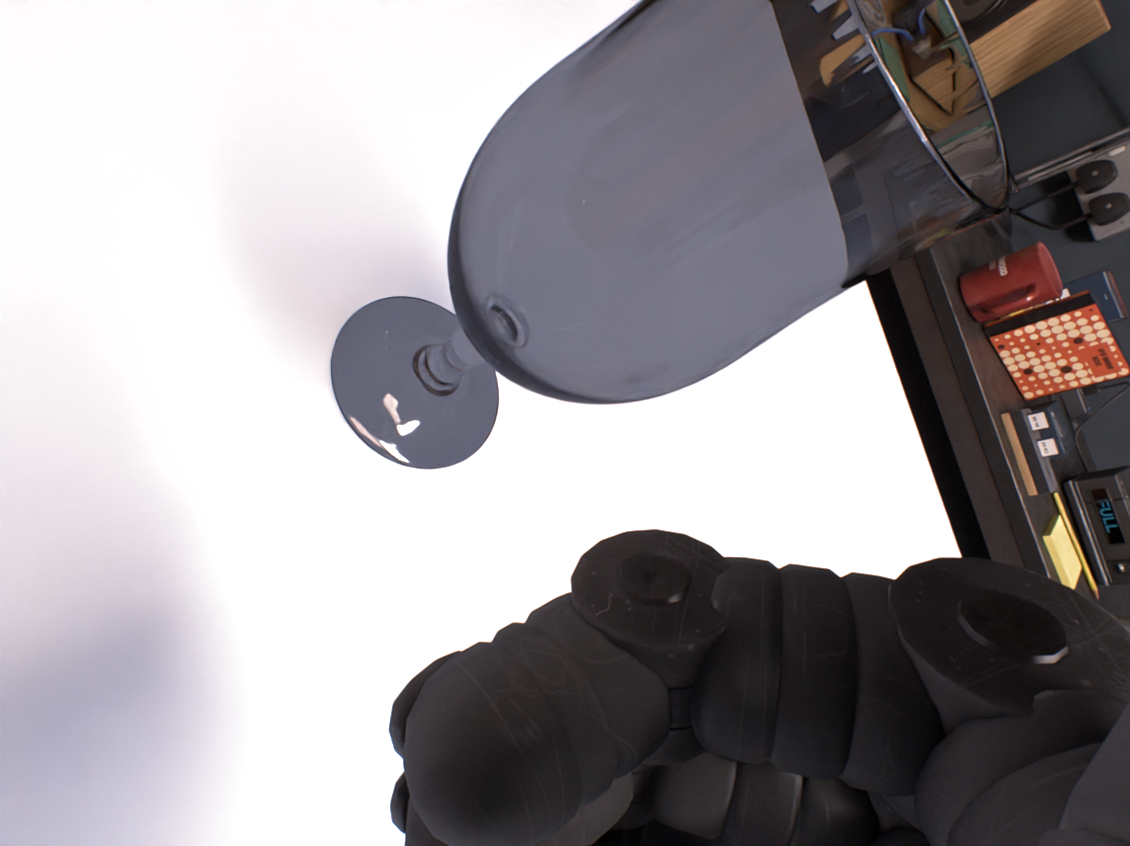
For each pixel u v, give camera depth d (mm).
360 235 233
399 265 241
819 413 417
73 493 160
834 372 447
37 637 148
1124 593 976
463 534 226
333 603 192
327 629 189
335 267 223
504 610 229
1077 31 962
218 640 171
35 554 152
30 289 166
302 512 194
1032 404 940
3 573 148
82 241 176
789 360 411
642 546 56
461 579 221
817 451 402
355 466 208
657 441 307
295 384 203
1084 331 819
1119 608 935
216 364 190
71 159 180
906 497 466
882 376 498
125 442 170
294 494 194
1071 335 829
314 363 209
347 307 222
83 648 153
